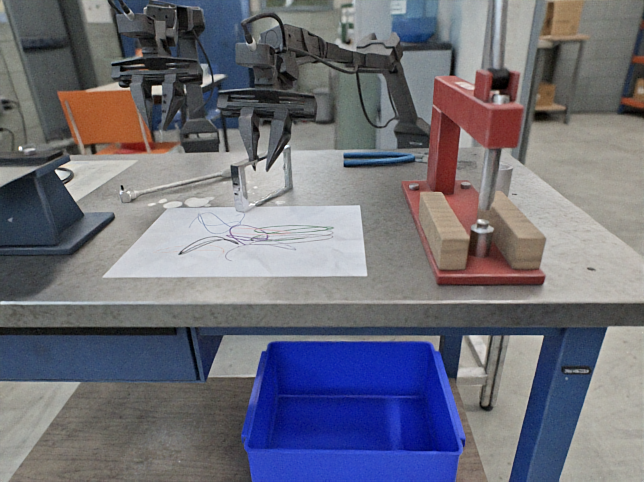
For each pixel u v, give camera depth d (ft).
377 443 3.159
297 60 2.457
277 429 3.296
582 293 1.434
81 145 7.450
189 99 3.767
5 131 10.409
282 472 2.583
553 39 14.587
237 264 1.680
